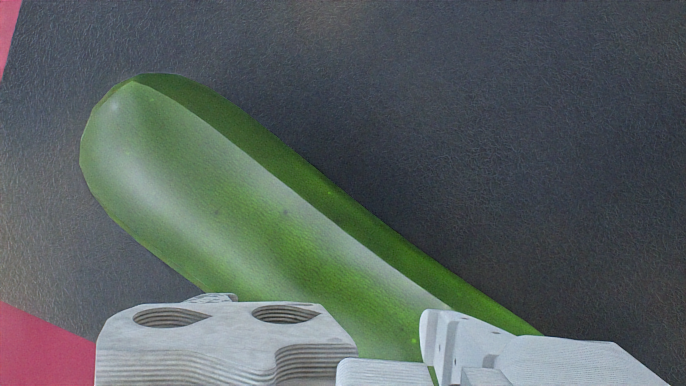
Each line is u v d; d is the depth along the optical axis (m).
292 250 0.142
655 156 0.163
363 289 0.142
